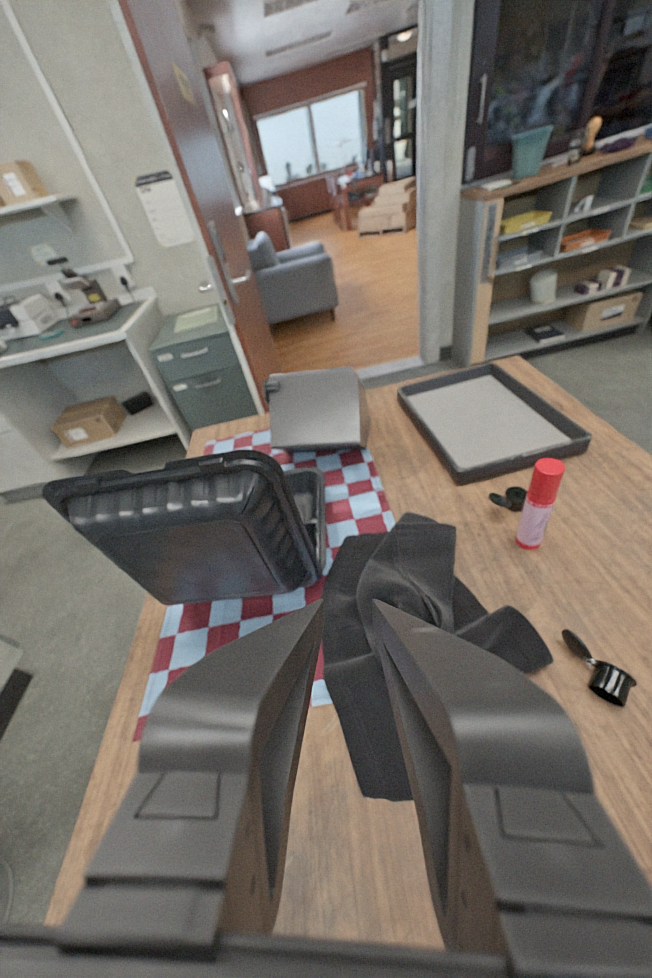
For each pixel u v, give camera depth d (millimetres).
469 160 1983
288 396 655
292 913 299
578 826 53
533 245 2166
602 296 2182
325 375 636
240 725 62
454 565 489
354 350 3091
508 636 391
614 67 1878
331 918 293
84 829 366
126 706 441
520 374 791
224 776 60
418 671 78
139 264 2102
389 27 7013
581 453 585
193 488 317
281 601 501
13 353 1818
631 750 328
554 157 2030
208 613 510
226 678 73
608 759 326
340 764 358
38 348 1801
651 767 319
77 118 1727
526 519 454
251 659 82
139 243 2038
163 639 495
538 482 410
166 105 999
